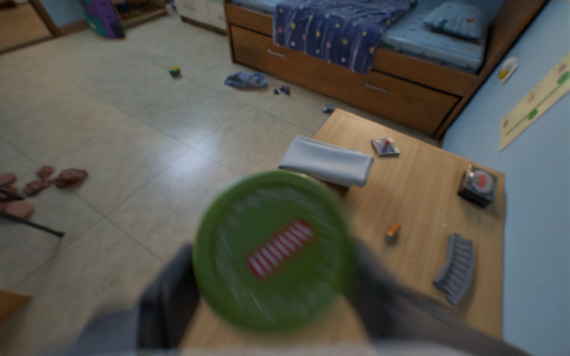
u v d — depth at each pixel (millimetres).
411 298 73
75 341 62
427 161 687
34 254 1038
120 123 1594
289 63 1870
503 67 1014
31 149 1409
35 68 1951
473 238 541
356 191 606
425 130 1654
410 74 1462
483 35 1501
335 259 99
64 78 1885
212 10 2371
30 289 953
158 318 72
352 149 645
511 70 1001
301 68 1844
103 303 937
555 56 735
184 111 1711
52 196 1221
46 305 922
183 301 87
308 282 94
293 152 640
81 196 1230
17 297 887
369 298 86
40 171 1298
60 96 1739
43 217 1147
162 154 1442
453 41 1411
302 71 1857
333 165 584
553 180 494
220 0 2247
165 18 2754
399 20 1586
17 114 1593
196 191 1289
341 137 732
